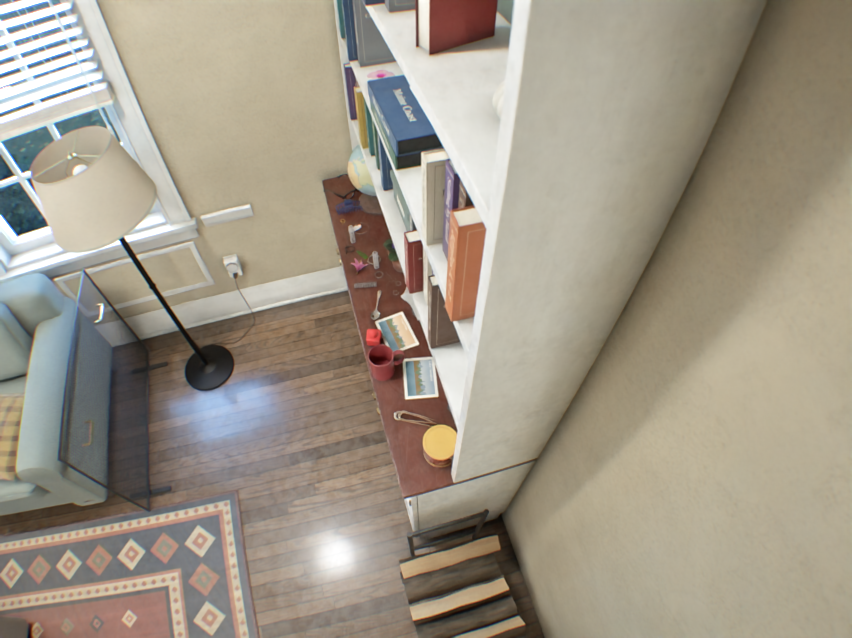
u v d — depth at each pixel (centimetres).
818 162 39.1
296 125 193.7
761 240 49.2
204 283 250.0
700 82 45.3
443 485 140.8
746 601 61.0
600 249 65.3
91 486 191.5
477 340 77.3
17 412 180.8
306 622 187.9
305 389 249.4
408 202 109.3
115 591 189.9
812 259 42.8
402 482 141.3
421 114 112.6
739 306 55.1
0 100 134.3
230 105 177.4
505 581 178.1
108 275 225.0
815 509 47.1
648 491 85.8
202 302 260.2
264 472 224.8
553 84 41.9
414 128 109.3
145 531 206.4
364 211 203.8
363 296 179.2
